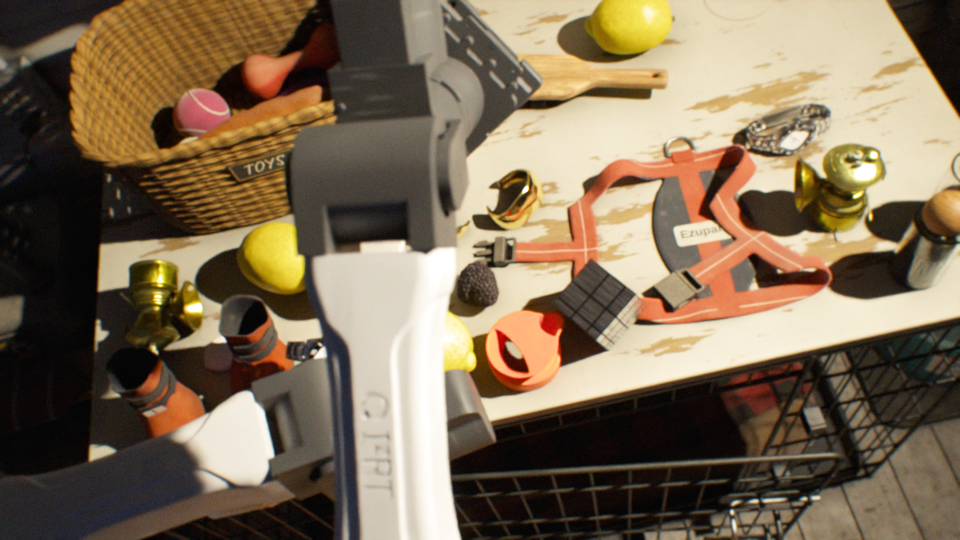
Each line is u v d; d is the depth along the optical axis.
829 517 1.310
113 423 0.883
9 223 1.177
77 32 1.081
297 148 0.390
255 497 0.535
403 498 0.385
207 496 0.523
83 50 0.925
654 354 0.815
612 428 1.377
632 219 0.892
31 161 1.096
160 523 0.539
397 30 0.407
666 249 0.864
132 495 0.518
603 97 0.977
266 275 0.873
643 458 1.325
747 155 0.860
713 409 1.360
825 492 1.329
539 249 0.891
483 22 0.534
